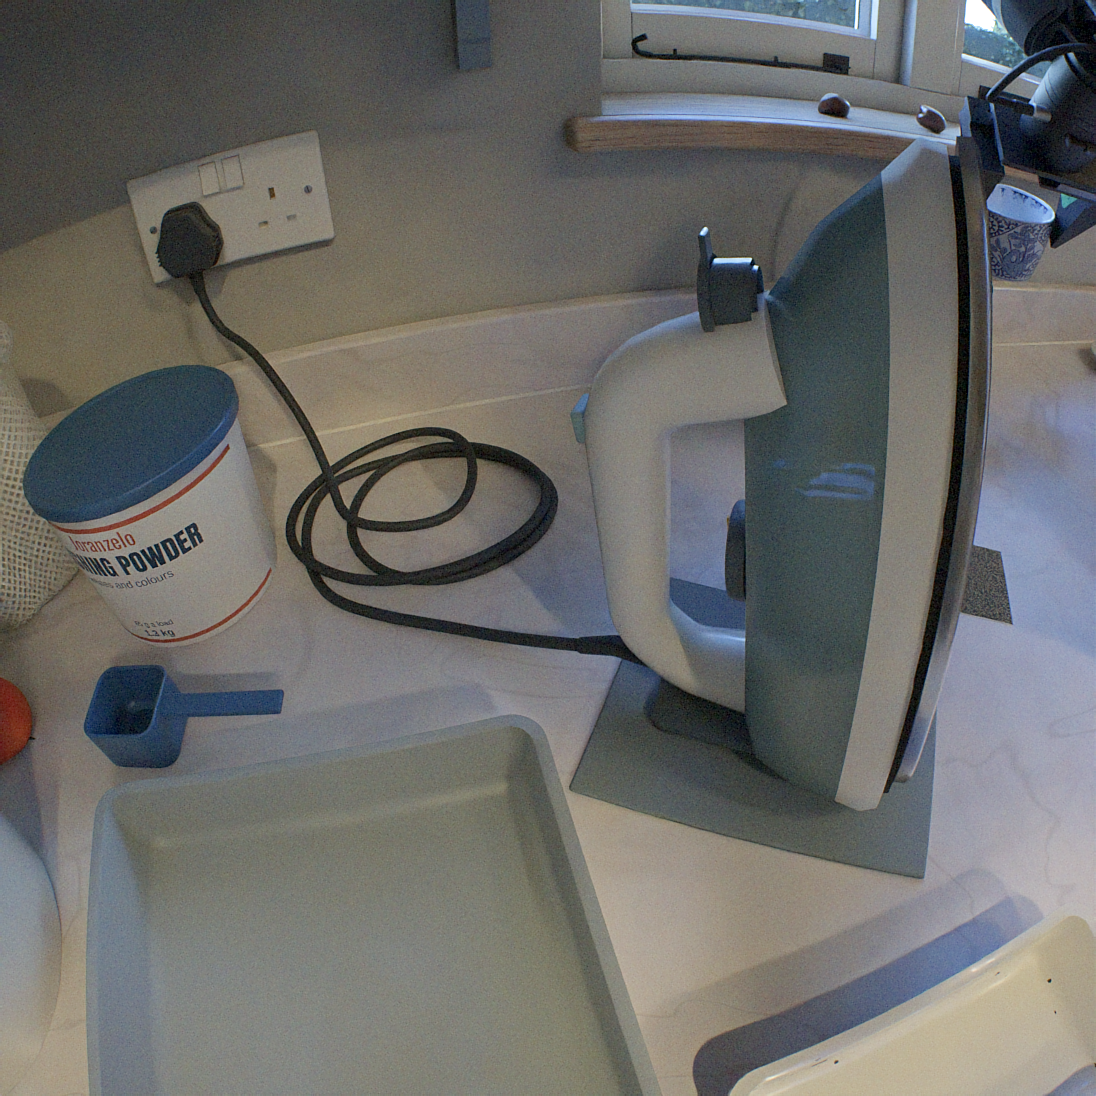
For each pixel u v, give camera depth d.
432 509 0.464
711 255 0.196
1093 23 0.235
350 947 0.254
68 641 0.387
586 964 0.238
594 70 0.409
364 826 0.298
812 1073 0.200
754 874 0.274
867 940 0.243
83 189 0.368
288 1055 0.215
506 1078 0.212
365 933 0.259
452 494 0.474
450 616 0.394
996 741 0.306
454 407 0.554
